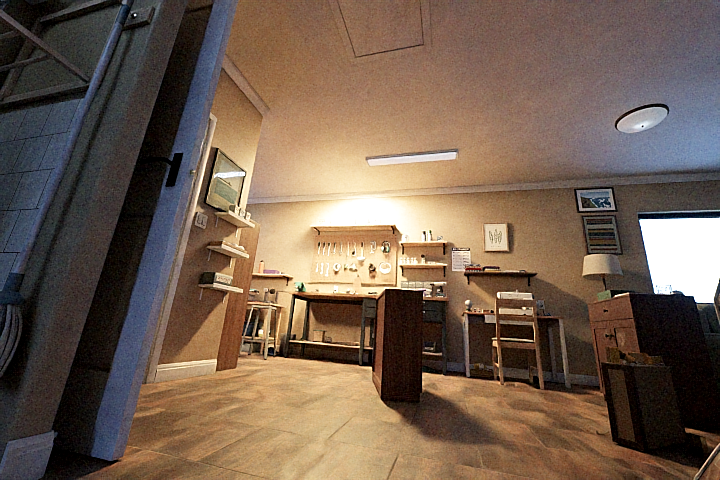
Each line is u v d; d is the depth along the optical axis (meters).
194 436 1.191
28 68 1.363
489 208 4.637
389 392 2.077
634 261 3.926
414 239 4.813
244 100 3.069
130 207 1.231
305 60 2.732
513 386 3.130
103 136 1.053
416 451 1.209
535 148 3.727
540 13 2.196
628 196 4.169
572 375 3.740
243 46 2.639
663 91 2.774
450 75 2.775
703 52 2.389
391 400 2.073
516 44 2.438
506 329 4.092
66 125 1.123
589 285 3.983
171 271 2.233
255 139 3.238
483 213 4.639
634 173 4.096
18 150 1.162
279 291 4.875
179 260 2.277
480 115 3.244
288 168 4.653
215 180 2.640
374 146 3.932
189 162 1.228
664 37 2.298
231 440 1.179
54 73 1.283
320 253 5.164
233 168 2.865
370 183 4.932
